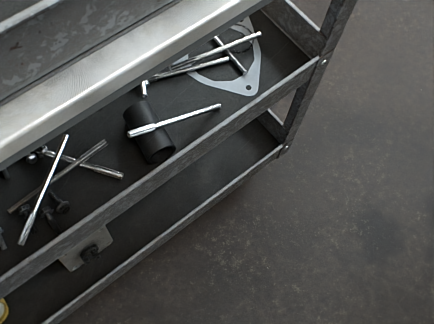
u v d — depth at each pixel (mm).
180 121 854
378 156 1387
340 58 1516
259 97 801
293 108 1093
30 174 800
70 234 708
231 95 881
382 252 1275
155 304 1191
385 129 1423
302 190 1332
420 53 1541
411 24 1586
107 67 425
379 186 1350
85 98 417
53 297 1056
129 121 811
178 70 885
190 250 1249
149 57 435
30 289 1059
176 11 453
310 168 1360
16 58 372
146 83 859
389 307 1220
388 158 1386
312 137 1399
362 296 1227
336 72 1494
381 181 1356
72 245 747
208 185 1179
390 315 1212
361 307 1216
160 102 867
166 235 1080
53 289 1062
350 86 1476
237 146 1226
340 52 1525
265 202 1312
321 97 1455
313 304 1212
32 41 370
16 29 350
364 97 1463
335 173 1358
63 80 417
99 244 1070
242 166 1204
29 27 357
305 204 1316
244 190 1323
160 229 1129
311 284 1232
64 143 793
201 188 1175
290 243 1271
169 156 824
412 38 1563
